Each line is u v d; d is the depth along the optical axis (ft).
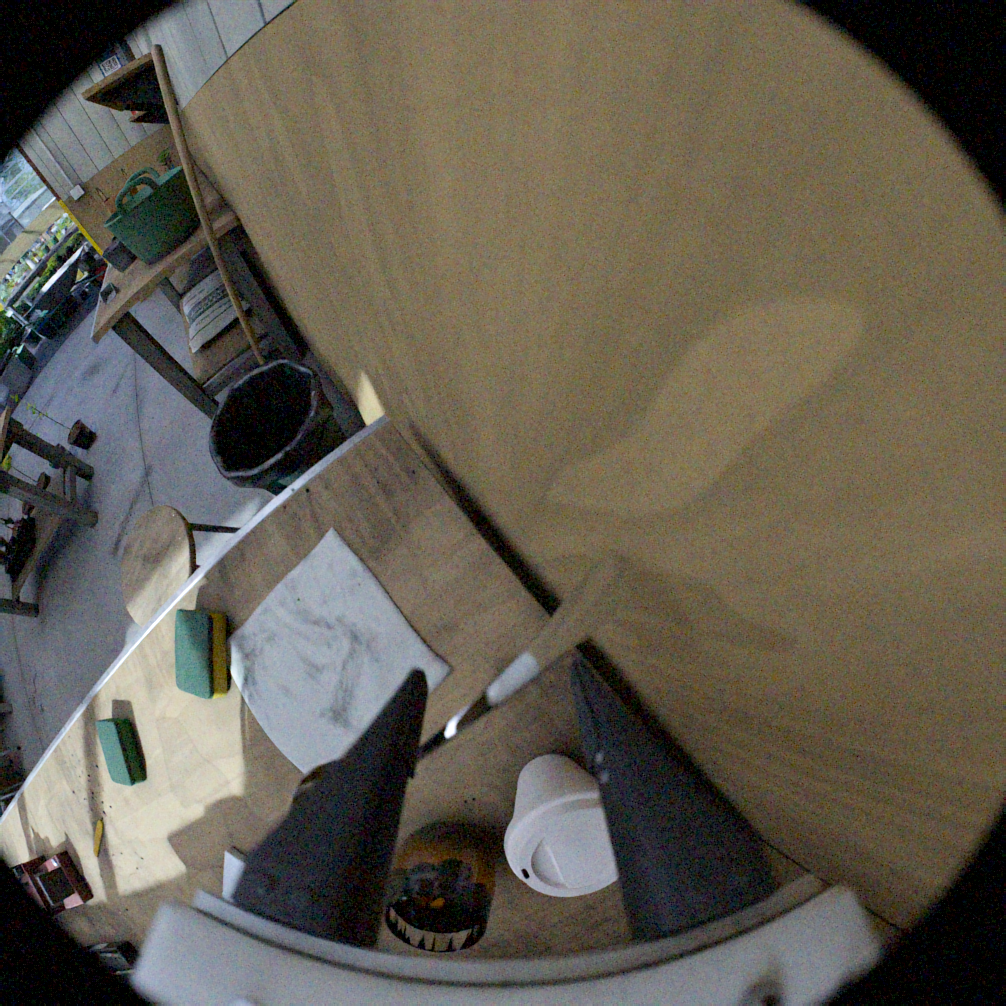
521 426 0.542
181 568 1.883
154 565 1.880
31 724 2.516
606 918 0.679
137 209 1.447
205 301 3.887
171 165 2.151
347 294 0.864
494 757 0.906
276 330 3.980
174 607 1.005
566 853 0.485
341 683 0.961
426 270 0.431
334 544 1.084
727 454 0.238
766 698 0.364
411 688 0.337
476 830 0.825
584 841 0.492
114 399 4.776
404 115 0.207
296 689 0.948
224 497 4.107
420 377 0.823
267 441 3.557
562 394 0.390
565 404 0.399
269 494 4.118
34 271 4.208
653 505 0.376
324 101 0.244
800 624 0.249
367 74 0.173
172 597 1.019
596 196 0.172
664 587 0.468
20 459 4.488
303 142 0.372
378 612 1.026
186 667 0.851
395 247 0.448
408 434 1.589
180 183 1.669
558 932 0.665
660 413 0.278
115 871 0.514
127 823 0.657
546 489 0.626
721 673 0.452
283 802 0.821
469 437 0.815
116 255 1.988
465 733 0.928
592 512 0.526
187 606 1.010
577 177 0.169
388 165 0.294
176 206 1.797
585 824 0.505
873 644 0.168
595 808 0.514
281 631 1.000
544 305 0.305
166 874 0.600
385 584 1.056
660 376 0.251
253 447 3.202
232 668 0.951
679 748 1.058
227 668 0.955
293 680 0.956
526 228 0.244
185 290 4.644
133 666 0.918
